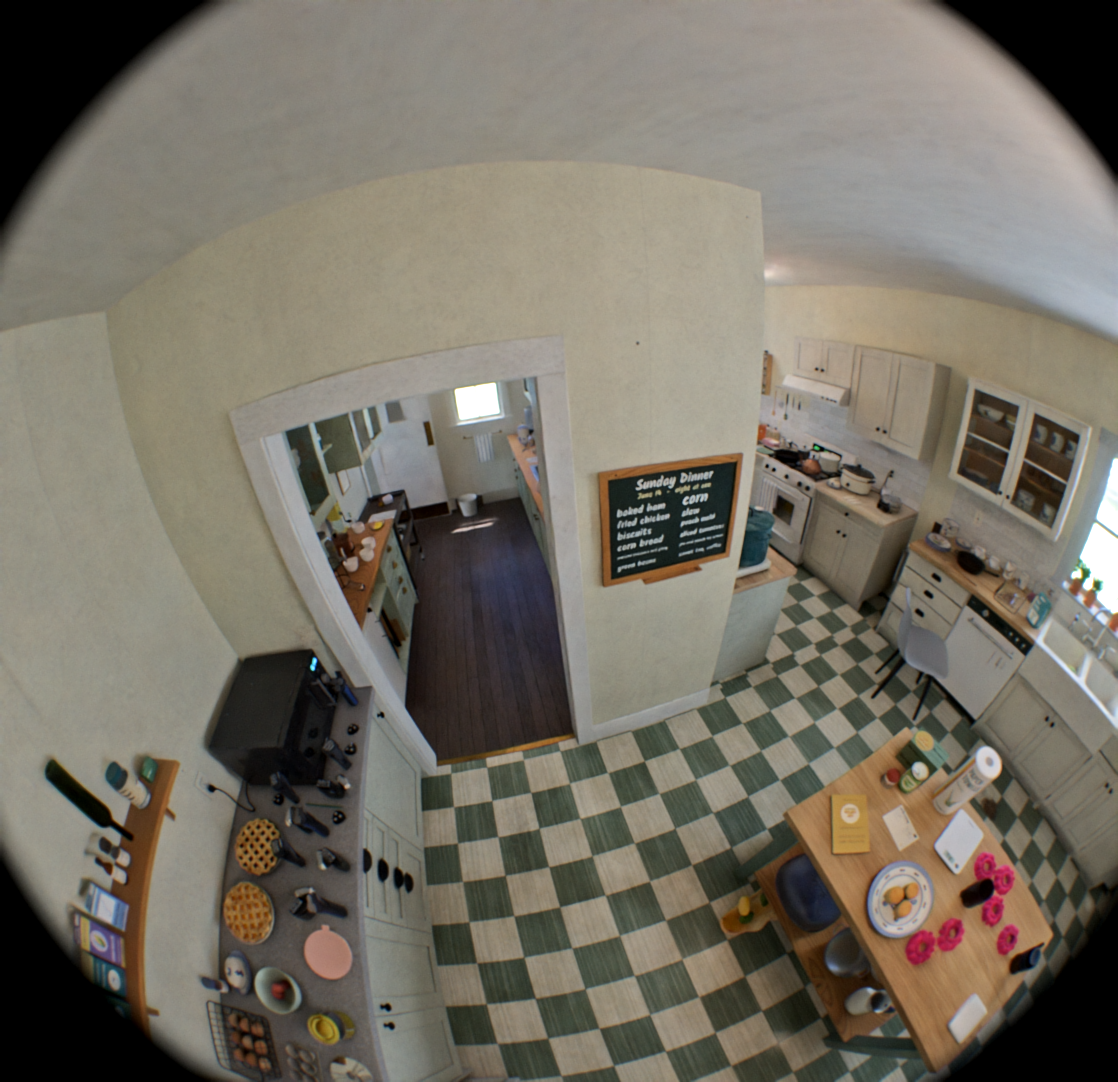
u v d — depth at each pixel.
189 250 0.545
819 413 3.384
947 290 1.459
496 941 1.155
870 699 2.076
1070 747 0.692
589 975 0.999
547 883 1.435
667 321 1.124
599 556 1.515
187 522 0.966
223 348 0.772
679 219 0.948
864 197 0.707
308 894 0.611
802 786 1.696
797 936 0.875
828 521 2.997
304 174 0.505
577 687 1.861
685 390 1.263
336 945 0.570
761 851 1.142
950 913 0.393
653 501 1.440
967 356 1.633
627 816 1.738
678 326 1.140
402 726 1.731
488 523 4.768
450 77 0.326
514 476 5.244
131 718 0.579
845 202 0.803
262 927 0.516
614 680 1.939
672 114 0.504
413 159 0.626
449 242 0.850
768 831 1.519
